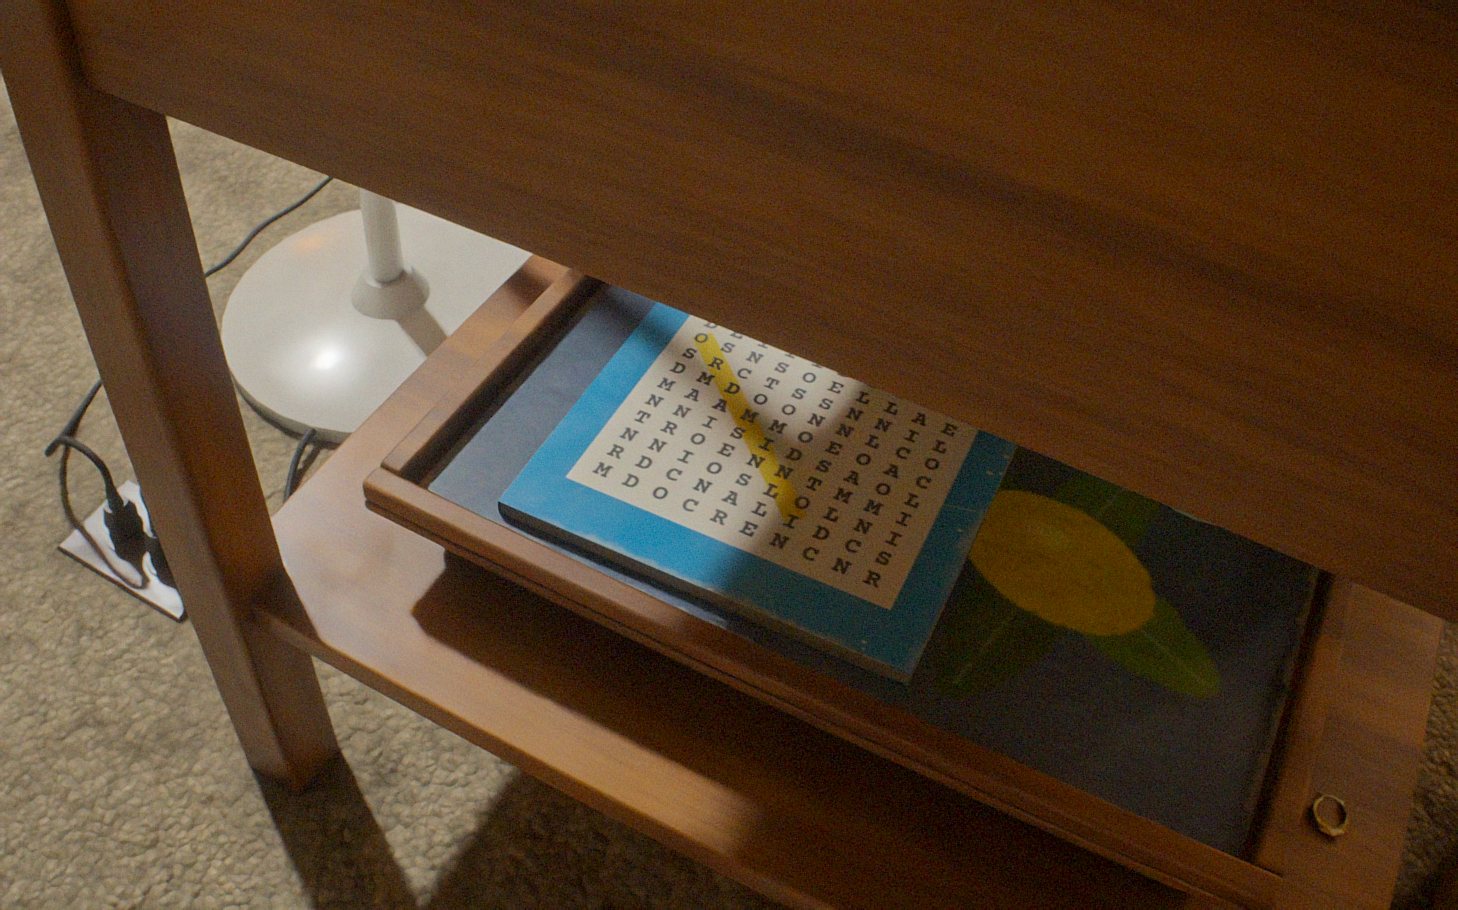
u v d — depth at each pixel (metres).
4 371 0.961
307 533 0.661
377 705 0.787
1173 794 0.534
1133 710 0.562
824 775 0.584
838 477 0.634
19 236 1.071
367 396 0.931
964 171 0.288
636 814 0.569
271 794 0.741
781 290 0.335
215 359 0.541
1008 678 0.571
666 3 0.296
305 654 0.693
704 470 0.633
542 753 0.585
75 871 0.697
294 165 1.151
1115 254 0.282
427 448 0.633
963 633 0.587
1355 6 0.224
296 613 0.628
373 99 0.362
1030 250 0.292
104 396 0.948
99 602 0.824
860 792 0.579
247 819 0.729
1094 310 0.294
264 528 0.618
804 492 0.627
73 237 0.473
